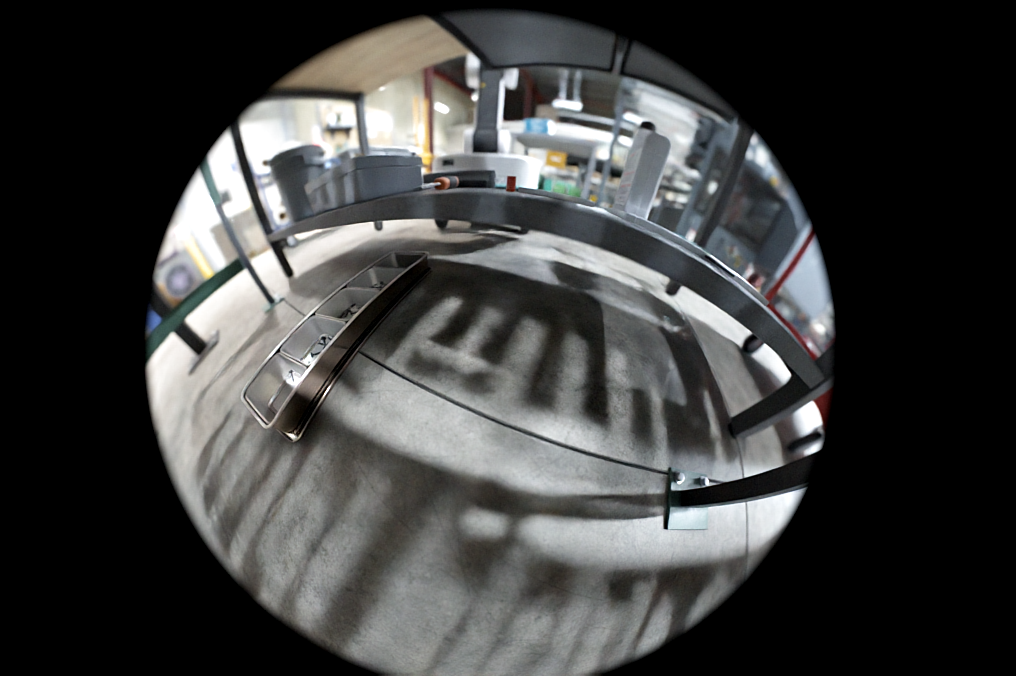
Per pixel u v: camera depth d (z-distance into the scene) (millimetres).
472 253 581
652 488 150
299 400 168
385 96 2148
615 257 760
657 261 109
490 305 376
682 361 303
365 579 78
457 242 668
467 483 168
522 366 277
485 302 382
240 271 240
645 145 153
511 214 138
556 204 117
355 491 143
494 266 512
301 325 240
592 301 423
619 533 121
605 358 296
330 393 219
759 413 120
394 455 179
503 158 511
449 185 285
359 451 174
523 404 235
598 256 713
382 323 326
